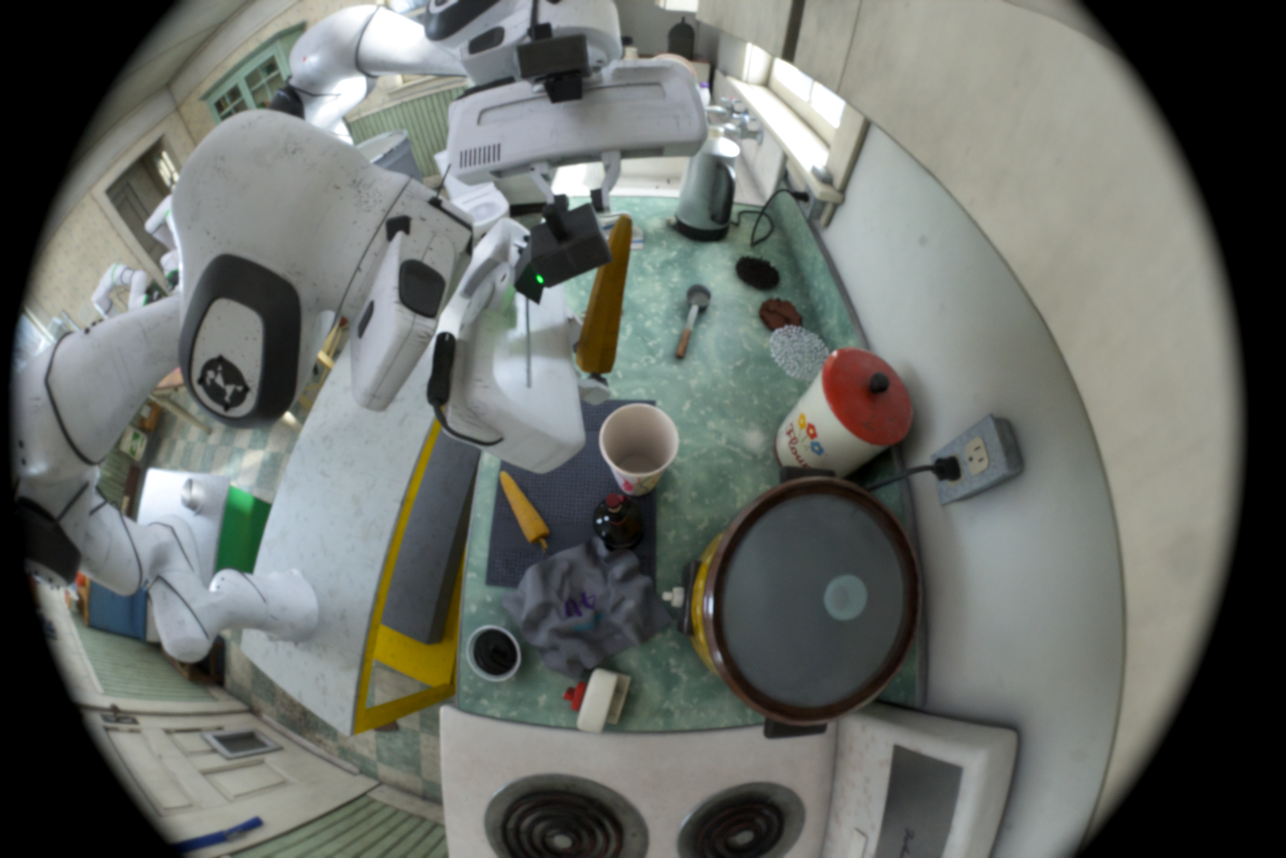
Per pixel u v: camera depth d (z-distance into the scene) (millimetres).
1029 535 212
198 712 525
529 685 414
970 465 277
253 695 907
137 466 1182
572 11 156
